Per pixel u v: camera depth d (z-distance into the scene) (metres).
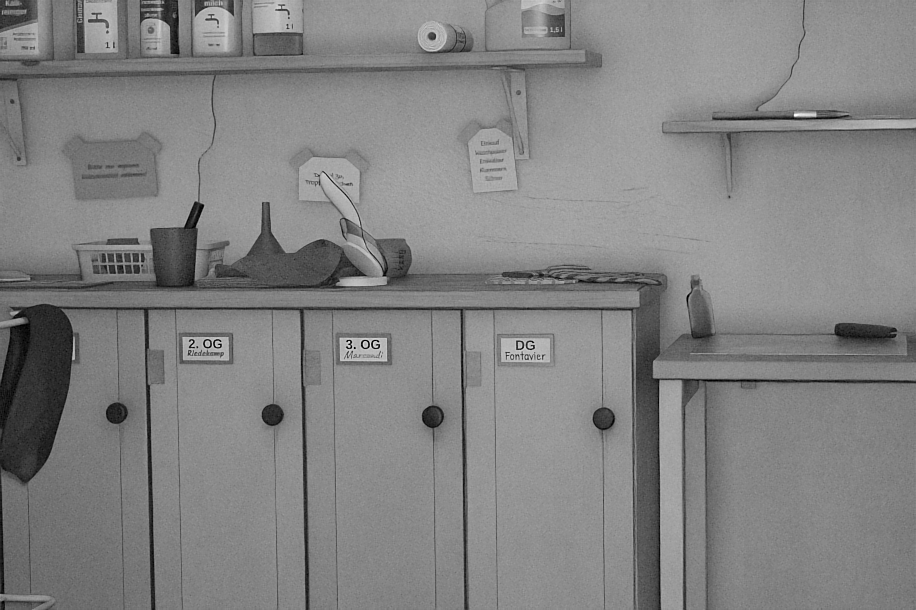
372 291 3.386
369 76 3.724
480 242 3.747
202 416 3.471
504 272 3.568
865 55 3.560
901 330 3.633
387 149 3.751
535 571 3.388
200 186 3.824
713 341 3.517
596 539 3.366
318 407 3.434
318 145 3.771
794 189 3.635
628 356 3.336
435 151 3.736
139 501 3.501
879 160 3.597
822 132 3.606
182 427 3.479
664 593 3.289
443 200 3.749
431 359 3.394
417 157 3.744
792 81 3.595
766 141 3.627
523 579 3.392
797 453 3.679
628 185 3.683
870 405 3.651
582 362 3.350
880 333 3.512
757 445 3.690
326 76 3.738
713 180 3.655
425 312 3.391
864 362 3.198
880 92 3.572
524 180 3.716
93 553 3.522
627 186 3.683
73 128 3.845
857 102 3.583
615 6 3.606
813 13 3.553
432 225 3.760
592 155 3.685
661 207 3.679
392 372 3.407
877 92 3.573
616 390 3.343
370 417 3.419
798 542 3.690
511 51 3.457
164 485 3.491
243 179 3.806
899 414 3.643
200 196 3.826
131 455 3.498
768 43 3.583
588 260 3.716
